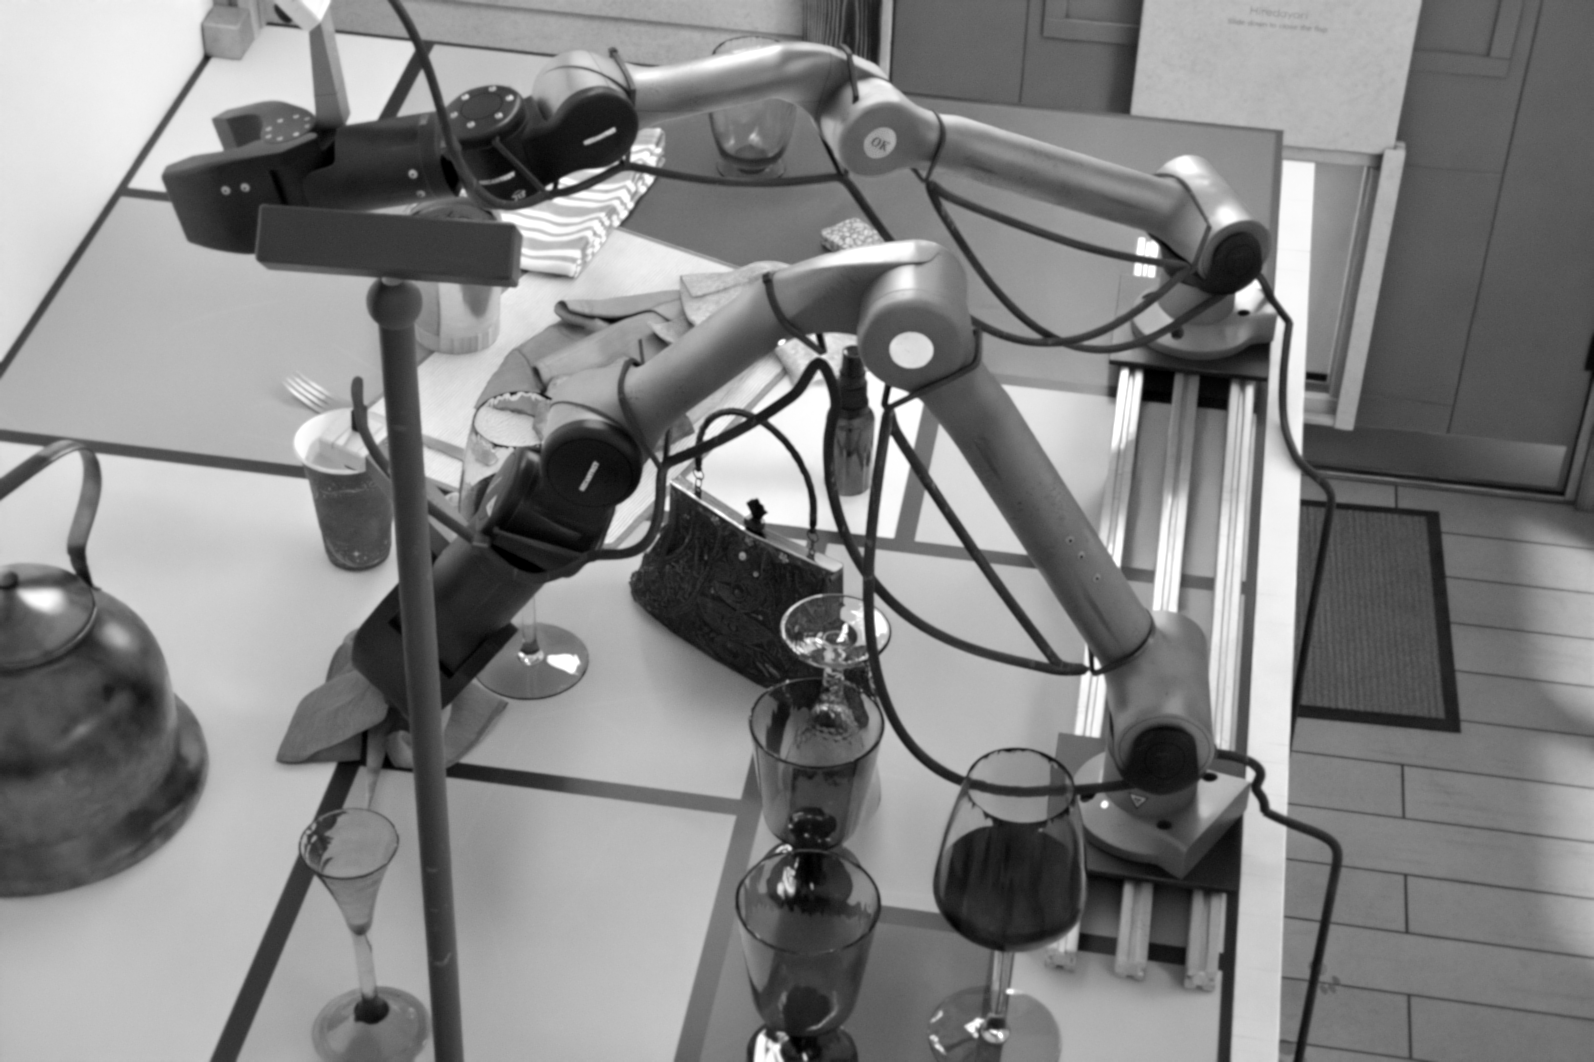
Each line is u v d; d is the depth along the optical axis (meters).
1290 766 3.308
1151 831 1.938
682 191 2.647
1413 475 3.726
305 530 2.243
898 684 2.121
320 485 2.147
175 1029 1.844
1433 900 3.148
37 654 1.883
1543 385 3.612
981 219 2.624
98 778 1.913
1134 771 1.886
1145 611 1.880
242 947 1.900
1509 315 3.556
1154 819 1.945
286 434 2.340
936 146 2.208
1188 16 3.344
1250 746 2.083
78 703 1.894
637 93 2.102
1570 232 3.473
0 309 2.392
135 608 2.165
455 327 2.409
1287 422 2.382
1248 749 2.081
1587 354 3.575
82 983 1.873
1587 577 3.593
